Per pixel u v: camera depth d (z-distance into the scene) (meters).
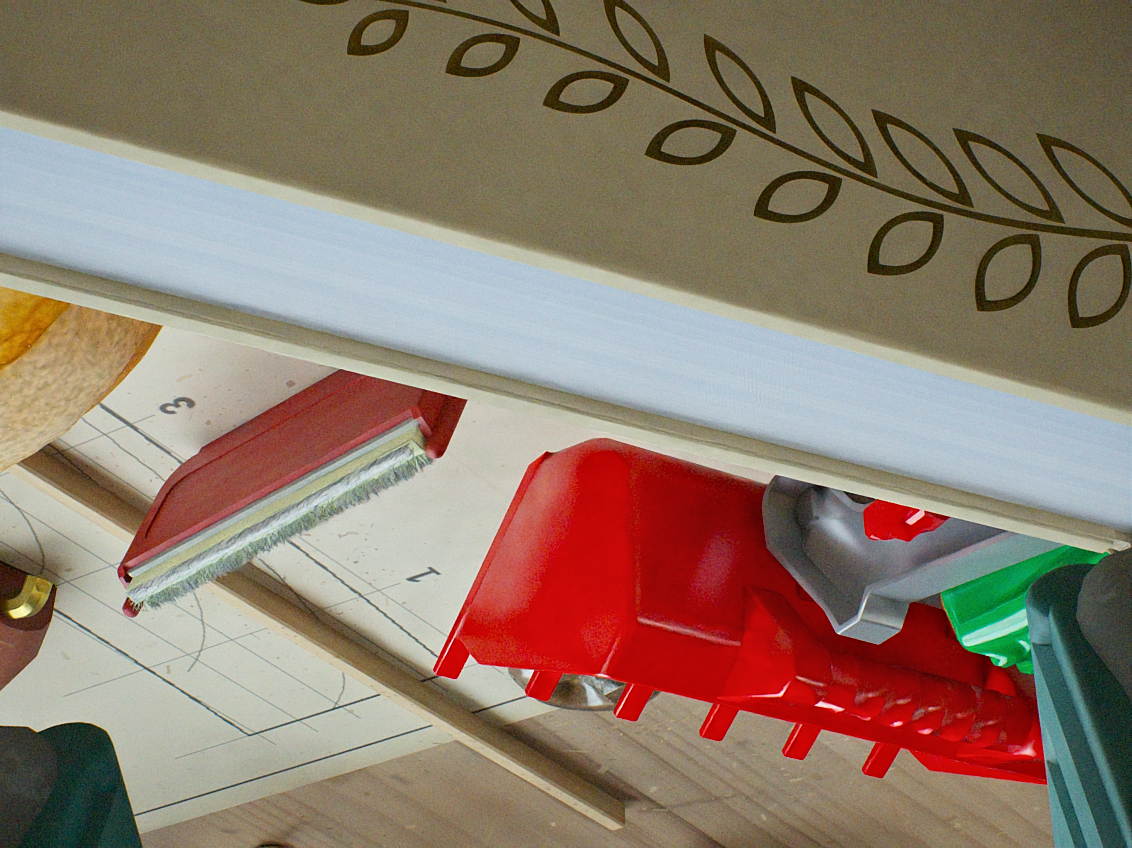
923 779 0.939
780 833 0.973
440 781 0.928
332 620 0.829
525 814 0.952
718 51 0.353
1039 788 0.949
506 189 0.324
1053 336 0.356
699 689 0.662
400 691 0.852
